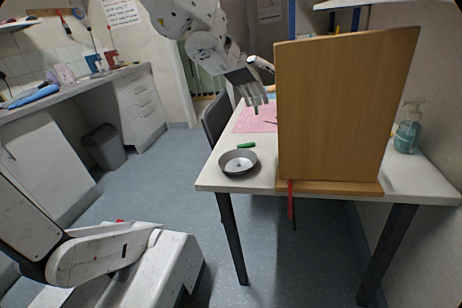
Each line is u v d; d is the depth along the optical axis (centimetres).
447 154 50.3
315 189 51.8
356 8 107.2
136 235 83.8
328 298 94.6
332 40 35.9
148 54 235.6
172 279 80.8
